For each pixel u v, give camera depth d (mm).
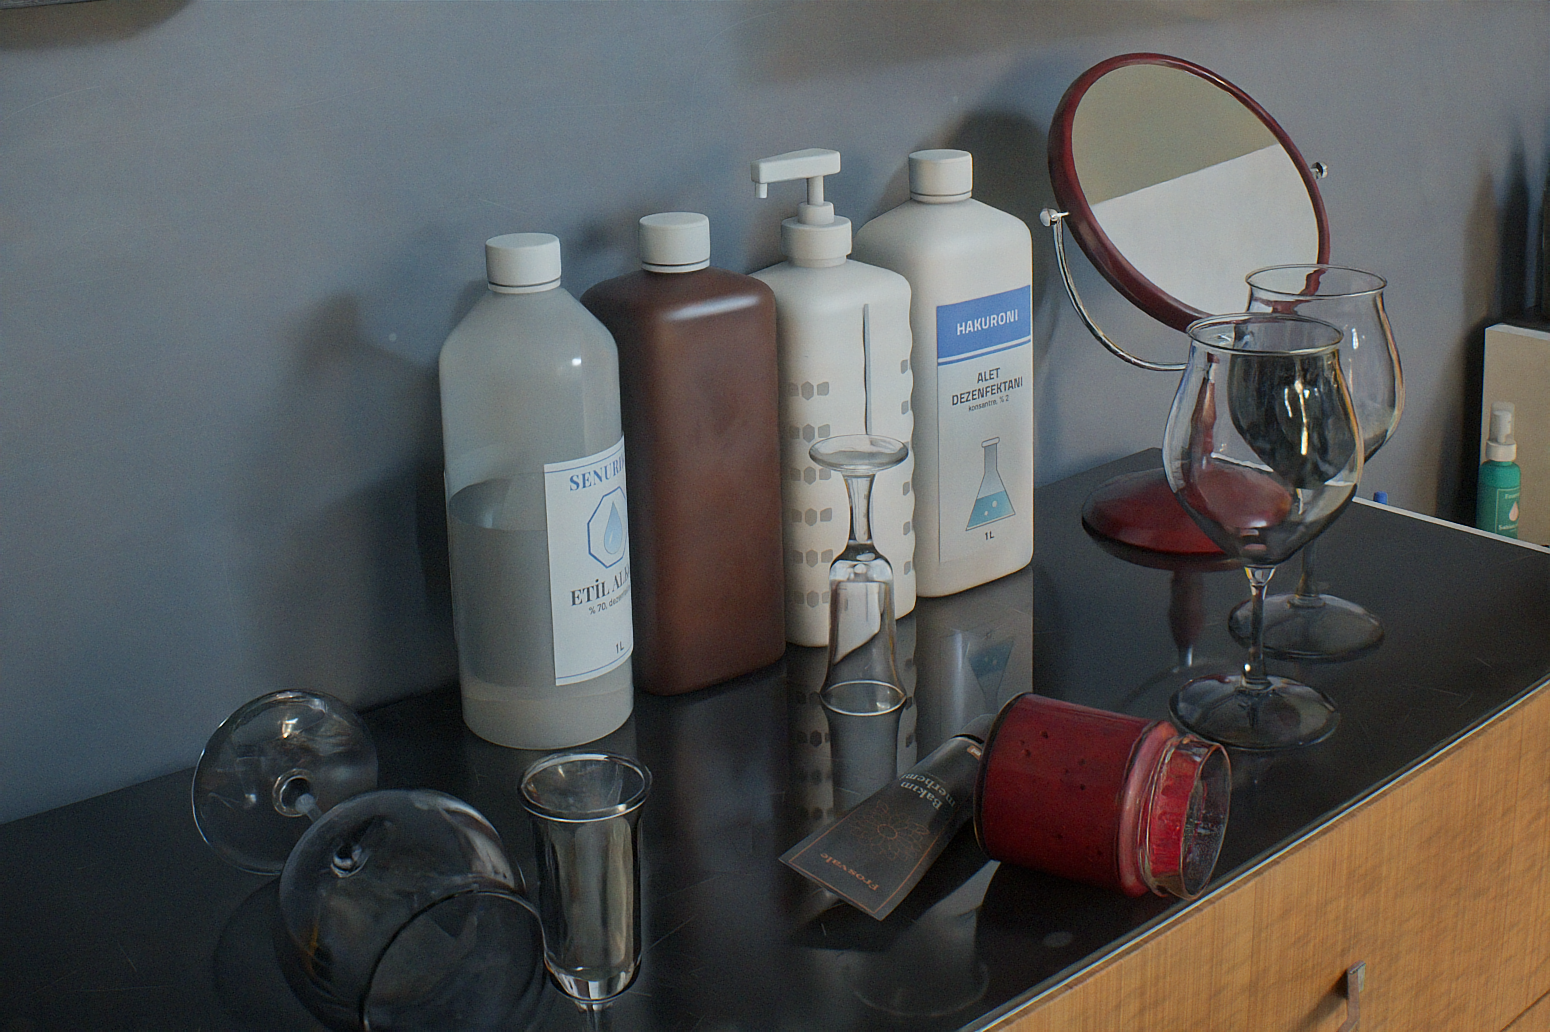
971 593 995
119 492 832
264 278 866
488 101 930
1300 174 1093
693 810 777
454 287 927
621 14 974
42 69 796
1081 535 1070
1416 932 786
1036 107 1167
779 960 661
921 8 1101
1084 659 903
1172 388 1273
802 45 1048
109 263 821
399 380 913
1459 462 1520
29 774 815
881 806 727
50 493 812
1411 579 970
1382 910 765
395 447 915
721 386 882
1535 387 1444
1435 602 938
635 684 896
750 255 1038
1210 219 1046
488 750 840
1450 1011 816
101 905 713
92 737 832
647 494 873
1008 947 660
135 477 836
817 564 929
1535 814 845
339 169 885
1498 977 842
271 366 872
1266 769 778
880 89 1086
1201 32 1260
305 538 889
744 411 890
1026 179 1167
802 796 784
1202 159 1070
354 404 899
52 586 816
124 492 833
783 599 922
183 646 855
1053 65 1173
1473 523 1545
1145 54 1098
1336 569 992
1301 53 1332
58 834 770
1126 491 1085
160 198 833
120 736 840
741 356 886
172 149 834
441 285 923
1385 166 1411
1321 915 735
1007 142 1153
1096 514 1077
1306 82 1338
